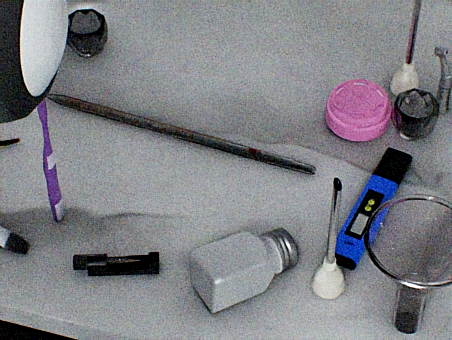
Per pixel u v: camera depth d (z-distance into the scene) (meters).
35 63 0.557
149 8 1.378
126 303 1.101
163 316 1.091
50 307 1.098
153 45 1.336
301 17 1.367
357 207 1.158
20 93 0.556
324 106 1.271
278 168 1.212
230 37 1.345
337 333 1.078
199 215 1.171
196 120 1.258
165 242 1.148
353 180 1.201
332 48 1.332
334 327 1.082
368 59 1.320
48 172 1.104
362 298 1.104
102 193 1.190
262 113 1.264
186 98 1.280
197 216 1.170
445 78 1.226
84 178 1.204
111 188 1.195
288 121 1.256
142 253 1.140
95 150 1.229
